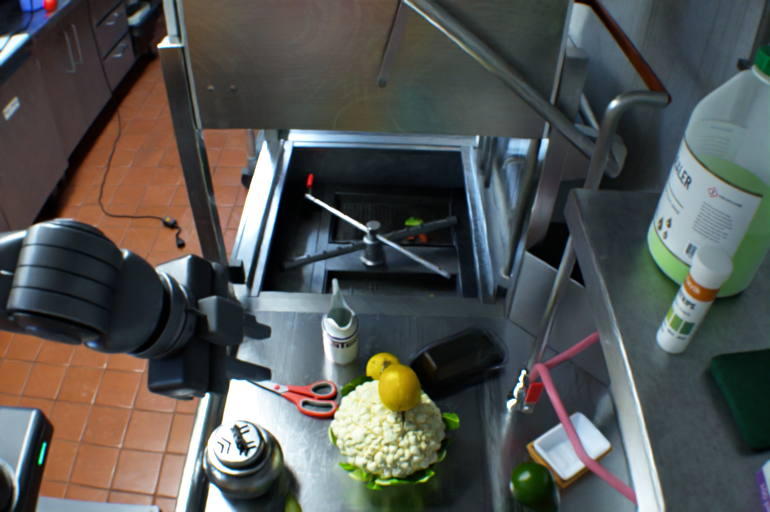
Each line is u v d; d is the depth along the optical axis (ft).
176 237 8.665
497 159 4.890
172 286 1.428
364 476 2.944
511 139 4.345
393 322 3.960
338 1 2.556
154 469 6.099
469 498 3.090
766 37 2.012
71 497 5.745
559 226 3.744
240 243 4.461
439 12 2.430
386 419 3.008
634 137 3.632
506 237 4.470
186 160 3.147
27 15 7.991
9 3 8.566
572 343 3.666
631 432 1.527
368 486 2.936
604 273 1.868
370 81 2.843
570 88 2.815
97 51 9.989
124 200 9.361
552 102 2.892
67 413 6.505
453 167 5.712
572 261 2.685
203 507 2.988
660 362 1.617
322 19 2.618
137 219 9.026
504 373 3.688
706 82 2.672
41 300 1.113
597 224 2.040
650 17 3.283
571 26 4.894
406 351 3.794
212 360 1.543
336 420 3.128
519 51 2.711
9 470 3.209
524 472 2.881
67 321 1.168
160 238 8.728
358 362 3.722
